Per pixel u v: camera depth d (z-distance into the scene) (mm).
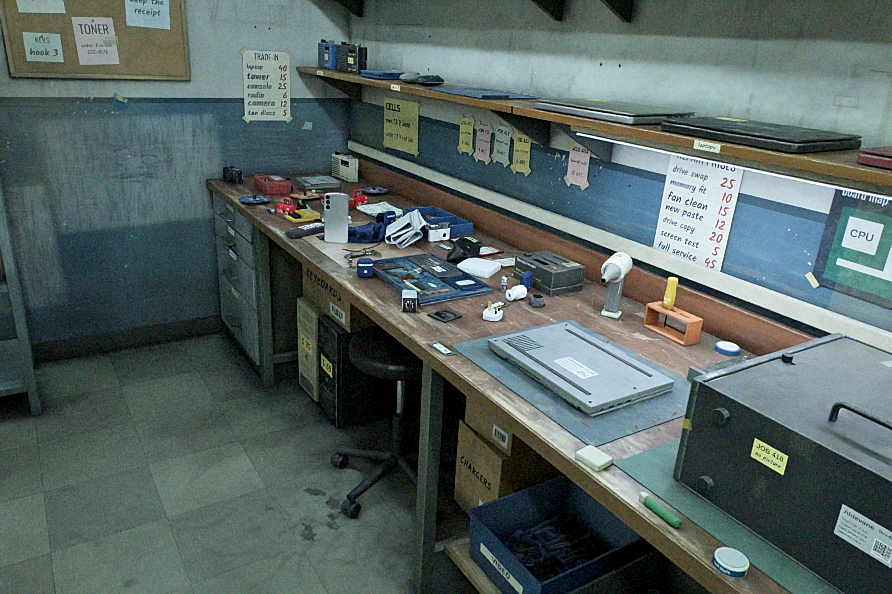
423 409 1635
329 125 3263
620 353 1487
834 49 1357
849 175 1105
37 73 2571
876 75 1300
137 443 2410
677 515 1023
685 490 1079
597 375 1382
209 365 2984
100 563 1876
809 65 1402
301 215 2470
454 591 1845
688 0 1619
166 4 2722
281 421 2591
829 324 1421
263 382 2829
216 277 3216
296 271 2764
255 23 2936
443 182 2619
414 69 2723
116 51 2685
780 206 1499
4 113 2574
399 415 2173
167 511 2086
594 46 1892
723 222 1622
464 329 1630
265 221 2435
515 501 1795
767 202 1524
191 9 2789
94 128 2746
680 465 1087
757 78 1501
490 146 2368
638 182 1829
